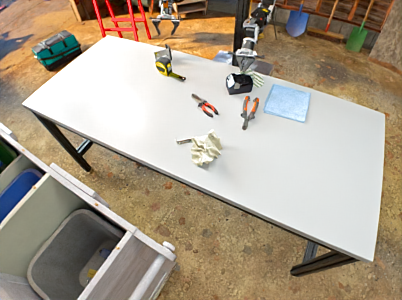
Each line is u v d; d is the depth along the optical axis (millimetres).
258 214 763
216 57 1694
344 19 2447
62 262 842
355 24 2431
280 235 1422
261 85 1098
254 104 998
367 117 974
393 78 2273
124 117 1011
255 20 992
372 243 676
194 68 1193
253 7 2815
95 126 987
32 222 701
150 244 584
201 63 1216
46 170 705
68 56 2538
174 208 1543
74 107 1061
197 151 891
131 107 1044
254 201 774
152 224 1485
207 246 1399
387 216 1449
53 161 1788
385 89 2176
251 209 759
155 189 1626
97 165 1754
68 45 2503
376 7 2235
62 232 796
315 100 1037
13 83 2430
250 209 761
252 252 1370
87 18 3201
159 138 938
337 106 1014
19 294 606
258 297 1230
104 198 1596
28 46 2910
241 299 1229
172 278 1303
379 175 810
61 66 2544
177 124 978
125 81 1153
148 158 884
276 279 1278
